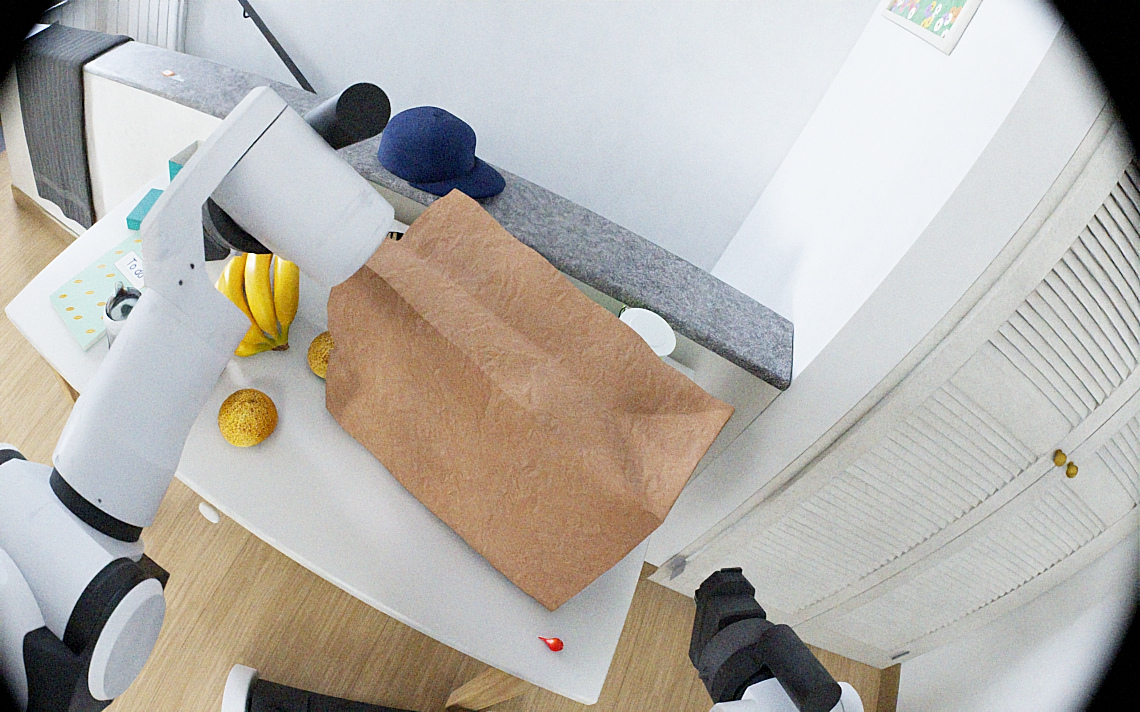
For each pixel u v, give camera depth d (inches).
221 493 21.59
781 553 46.80
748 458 40.98
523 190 37.66
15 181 53.52
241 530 47.14
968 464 32.49
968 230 23.49
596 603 24.50
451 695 43.84
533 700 46.85
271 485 22.74
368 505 23.88
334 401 24.76
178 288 9.03
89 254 25.58
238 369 25.41
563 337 20.07
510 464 18.80
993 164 20.46
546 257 34.54
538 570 21.97
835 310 32.78
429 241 20.99
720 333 35.10
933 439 32.43
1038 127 17.71
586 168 75.91
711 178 70.54
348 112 10.83
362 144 35.65
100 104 37.31
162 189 30.59
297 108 36.43
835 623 52.52
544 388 17.80
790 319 40.22
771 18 52.72
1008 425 28.98
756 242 61.18
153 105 35.77
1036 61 15.73
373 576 22.04
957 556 39.39
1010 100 18.13
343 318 20.22
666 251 38.65
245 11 68.17
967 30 23.72
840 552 44.09
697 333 34.57
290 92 37.63
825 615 51.47
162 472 9.28
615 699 49.04
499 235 21.70
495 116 74.47
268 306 24.84
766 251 55.31
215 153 9.06
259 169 9.96
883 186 31.96
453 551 23.94
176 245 8.86
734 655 16.95
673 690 51.15
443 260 20.76
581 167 76.05
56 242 56.03
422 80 73.41
